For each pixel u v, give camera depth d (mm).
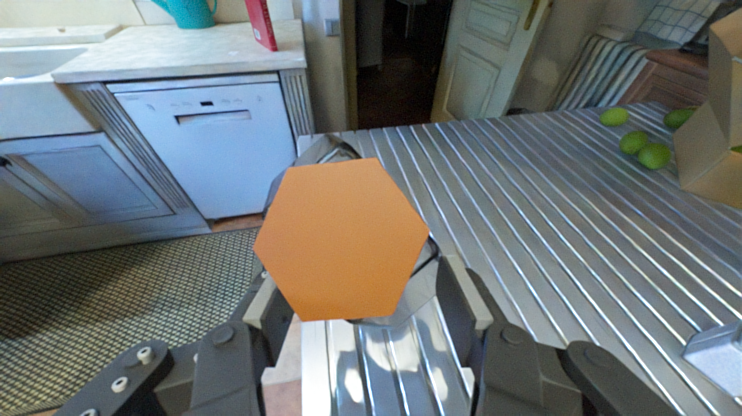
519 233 534
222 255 1406
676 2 1218
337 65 1561
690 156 658
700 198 610
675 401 344
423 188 626
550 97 2046
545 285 456
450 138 778
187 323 1162
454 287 91
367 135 786
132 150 1088
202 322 1166
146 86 927
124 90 922
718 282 462
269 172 1309
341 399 343
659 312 425
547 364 67
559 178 655
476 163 695
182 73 901
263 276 98
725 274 473
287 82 1014
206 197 1345
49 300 1229
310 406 337
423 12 4043
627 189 634
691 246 515
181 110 1011
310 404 339
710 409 341
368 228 83
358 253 83
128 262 1372
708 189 597
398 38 4307
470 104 1796
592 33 1598
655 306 432
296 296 84
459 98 1897
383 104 2659
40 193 1147
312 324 408
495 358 63
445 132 801
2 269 1339
